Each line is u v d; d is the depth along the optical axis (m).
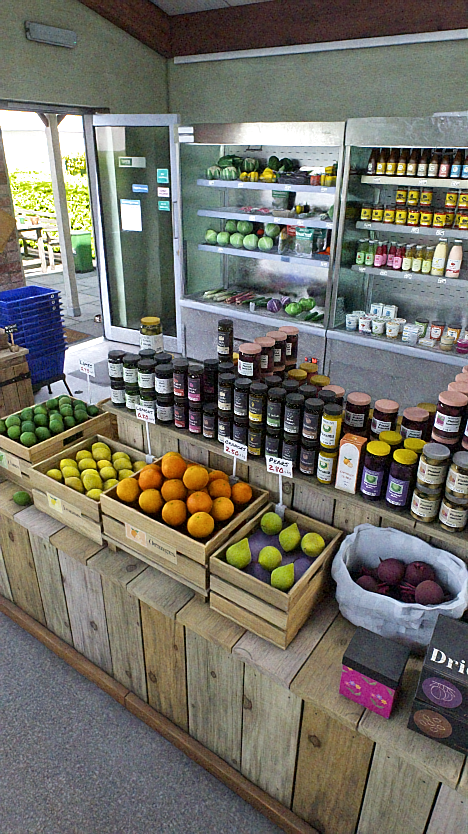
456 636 1.205
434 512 1.420
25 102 4.213
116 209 4.982
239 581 1.410
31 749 1.781
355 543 1.509
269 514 1.592
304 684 1.319
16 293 3.843
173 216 4.595
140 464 1.911
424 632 1.345
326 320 4.051
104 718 1.882
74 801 1.642
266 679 1.413
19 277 3.967
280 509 1.654
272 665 1.366
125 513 1.610
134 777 1.707
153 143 5.112
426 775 1.193
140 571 1.661
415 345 3.740
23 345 3.696
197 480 1.575
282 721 1.440
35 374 3.880
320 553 1.501
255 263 4.971
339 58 4.108
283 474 1.601
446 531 1.403
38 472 1.844
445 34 3.634
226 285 5.246
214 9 4.465
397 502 1.460
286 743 1.466
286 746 1.471
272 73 4.446
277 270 4.863
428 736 1.202
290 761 1.487
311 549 1.480
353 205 3.790
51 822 1.590
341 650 1.411
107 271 5.236
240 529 1.558
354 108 4.175
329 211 4.019
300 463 1.626
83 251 8.353
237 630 1.463
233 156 4.445
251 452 1.713
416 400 3.872
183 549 1.504
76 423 2.218
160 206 4.697
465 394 1.409
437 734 1.187
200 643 1.541
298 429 1.590
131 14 4.394
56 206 5.796
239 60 4.569
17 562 2.093
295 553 1.531
